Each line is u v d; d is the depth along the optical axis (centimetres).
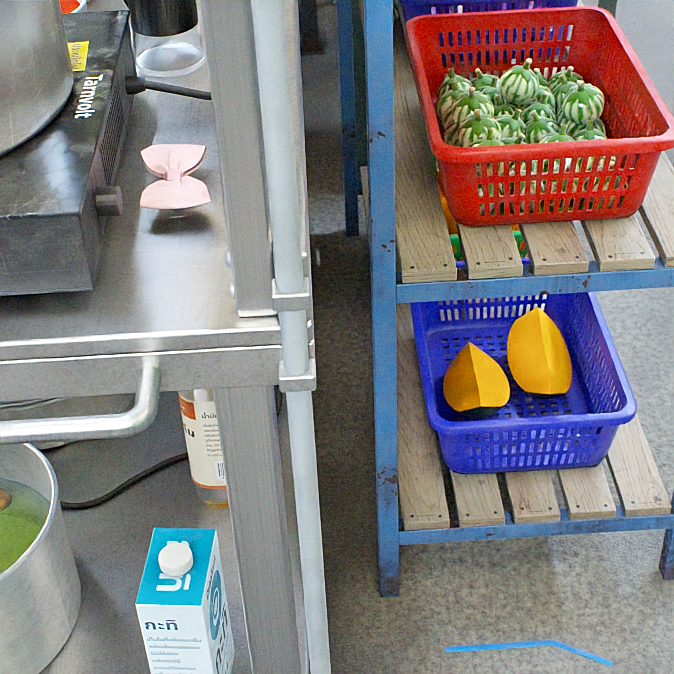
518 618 149.5
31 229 67.7
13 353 68.6
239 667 118.9
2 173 70.7
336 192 235.4
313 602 81.1
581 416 142.5
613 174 122.4
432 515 145.4
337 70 280.6
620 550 157.8
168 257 74.6
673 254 121.9
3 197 68.5
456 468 149.5
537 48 148.6
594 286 123.3
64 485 140.8
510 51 148.6
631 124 132.8
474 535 146.4
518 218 126.2
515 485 149.0
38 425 65.8
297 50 87.4
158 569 105.4
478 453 153.1
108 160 78.6
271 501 81.4
